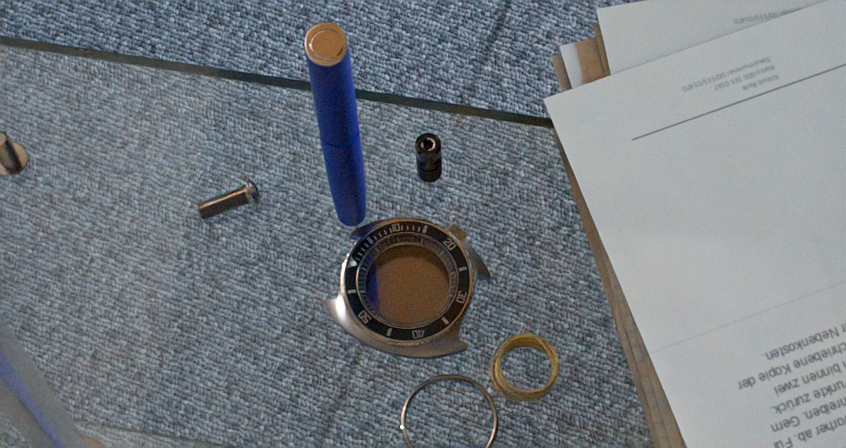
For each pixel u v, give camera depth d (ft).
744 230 2.304
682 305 2.279
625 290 2.285
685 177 2.323
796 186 2.318
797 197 2.314
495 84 4.726
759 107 2.346
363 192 2.324
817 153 2.330
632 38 2.377
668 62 2.364
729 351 2.263
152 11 4.790
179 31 4.774
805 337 2.267
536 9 4.779
